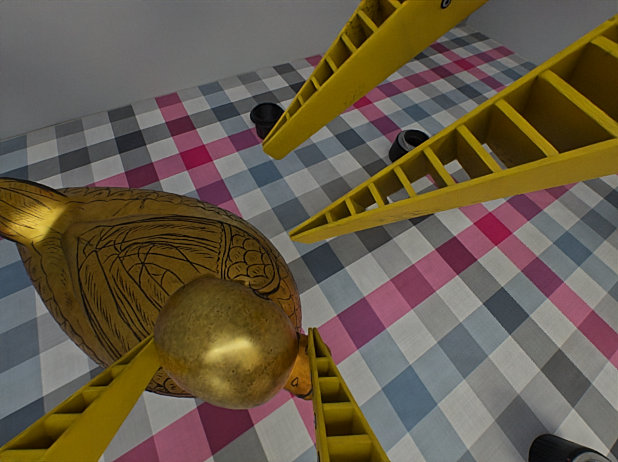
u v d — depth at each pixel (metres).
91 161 0.371
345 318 0.280
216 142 0.406
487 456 0.225
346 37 0.091
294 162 0.394
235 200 0.351
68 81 0.369
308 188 0.369
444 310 0.291
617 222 0.374
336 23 0.527
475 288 0.307
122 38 0.363
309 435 0.226
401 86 0.520
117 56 0.377
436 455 0.224
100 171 0.362
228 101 0.460
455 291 0.304
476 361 0.266
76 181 0.351
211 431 0.223
